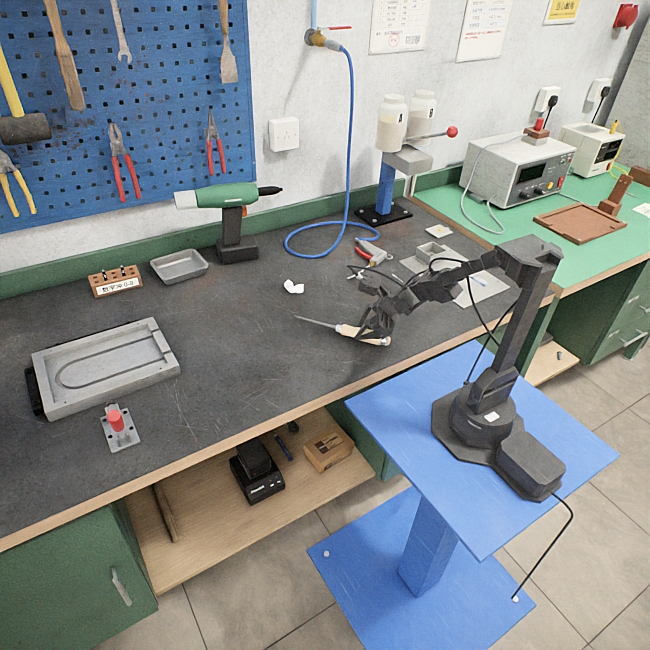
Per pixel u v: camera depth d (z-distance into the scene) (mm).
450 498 940
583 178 2097
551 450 1036
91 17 1060
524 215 1805
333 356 1184
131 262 1437
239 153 1428
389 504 1787
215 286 1383
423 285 1058
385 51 1509
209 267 1455
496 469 984
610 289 1931
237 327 1251
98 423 1002
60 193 1231
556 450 1037
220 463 1676
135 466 929
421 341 1240
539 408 1125
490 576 1605
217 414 1033
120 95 1176
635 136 2191
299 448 1737
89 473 913
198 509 1545
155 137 1276
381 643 1443
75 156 1201
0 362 1122
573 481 980
